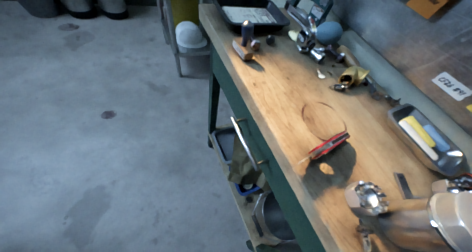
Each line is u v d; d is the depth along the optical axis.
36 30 1.392
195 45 1.360
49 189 0.894
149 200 0.976
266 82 0.346
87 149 1.034
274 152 0.300
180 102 1.370
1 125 0.990
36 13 1.433
